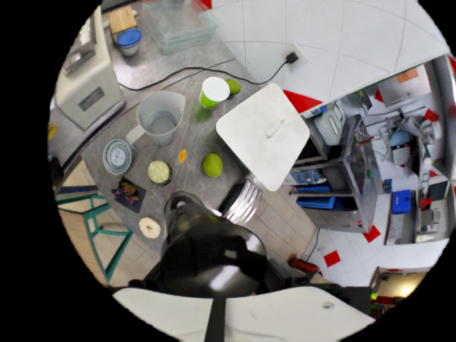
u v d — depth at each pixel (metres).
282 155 0.460
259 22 0.437
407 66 0.230
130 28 0.255
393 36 0.207
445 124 0.515
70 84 0.074
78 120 0.134
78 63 0.077
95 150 0.213
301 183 1.400
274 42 0.471
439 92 0.482
